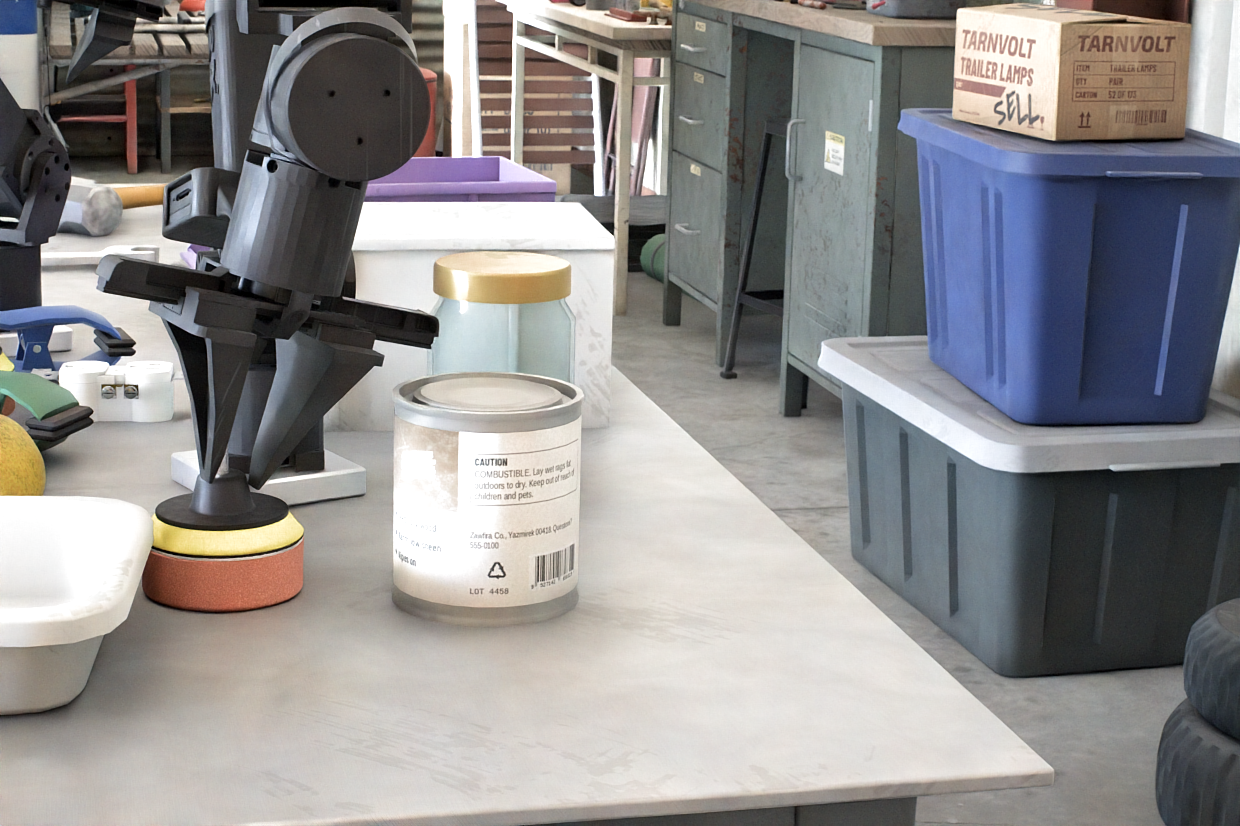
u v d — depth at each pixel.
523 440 1.037
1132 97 3.488
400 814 0.842
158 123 9.104
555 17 6.658
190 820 0.829
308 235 1.035
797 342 4.992
